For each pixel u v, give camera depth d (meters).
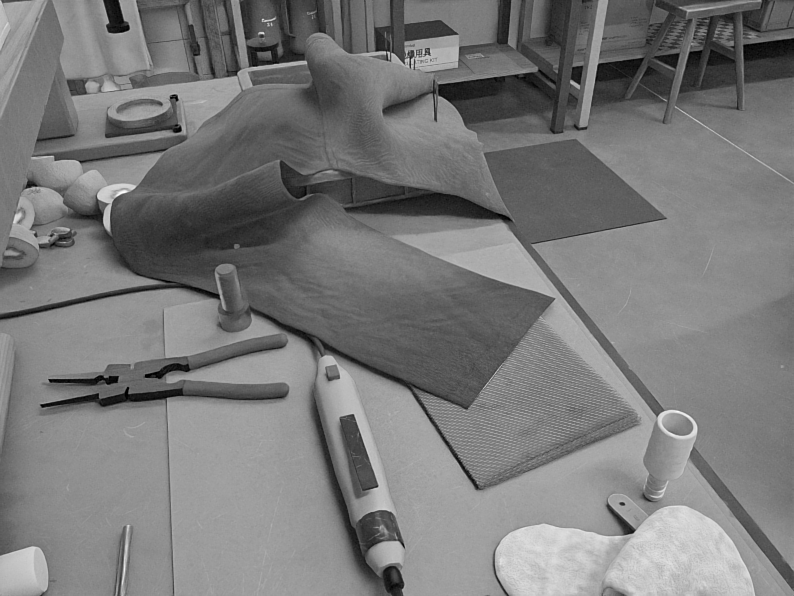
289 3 2.652
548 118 2.937
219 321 0.672
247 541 0.482
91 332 0.666
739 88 2.917
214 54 2.431
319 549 0.476
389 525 0.457
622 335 1.839
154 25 2.770
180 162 0.872
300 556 0.473
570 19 2.530
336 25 2.601
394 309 0.677
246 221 0.743
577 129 2.840
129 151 0.959
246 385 0.589
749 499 1.431
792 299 1.945
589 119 2.922
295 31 2.711
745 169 2.550
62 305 0.696
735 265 2.078
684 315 1.899
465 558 0.469
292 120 0.880
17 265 0.750
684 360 1.760
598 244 2.180
